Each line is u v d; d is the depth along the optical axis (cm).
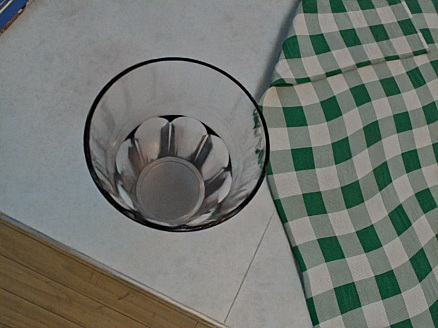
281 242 25.7
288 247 25.7
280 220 26.1
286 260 25.4
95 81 25.3
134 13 27.7
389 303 26.5
